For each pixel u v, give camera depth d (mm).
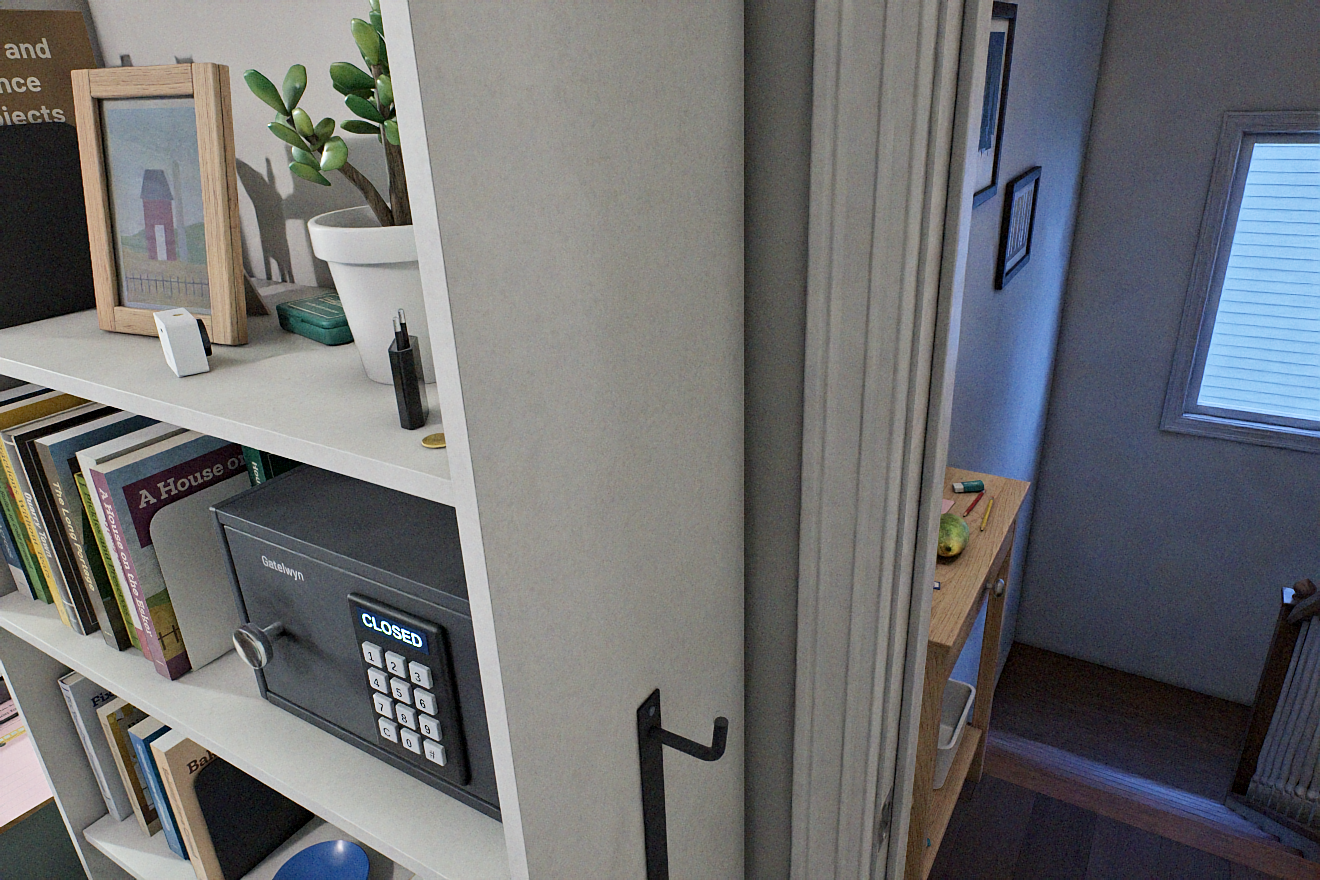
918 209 572
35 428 819
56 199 804
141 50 919
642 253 525
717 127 575
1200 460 3928
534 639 501
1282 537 3865
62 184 806
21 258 789
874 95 558
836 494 679
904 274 590
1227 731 4057
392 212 581
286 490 729
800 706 769
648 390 560
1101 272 3865
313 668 713
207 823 966
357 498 710
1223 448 3861
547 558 498
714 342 627
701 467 645
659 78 508
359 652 649
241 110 869
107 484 736
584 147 460
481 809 651
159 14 882
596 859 614
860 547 684
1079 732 4090
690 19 524
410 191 383
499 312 426
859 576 694
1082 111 3407
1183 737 4034
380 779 695
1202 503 3989
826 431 660
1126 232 3758
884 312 608
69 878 1220
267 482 745
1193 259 3663
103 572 836
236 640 697
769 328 670
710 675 729
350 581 635
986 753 2143
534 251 440
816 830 823
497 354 430
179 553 797
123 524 753
